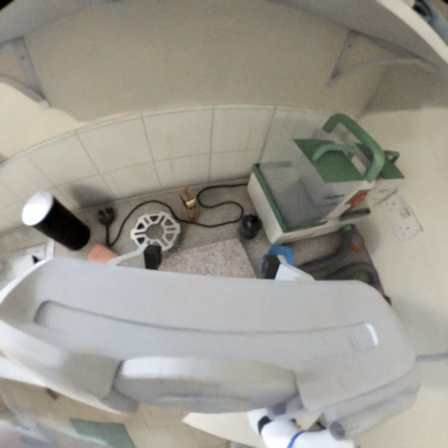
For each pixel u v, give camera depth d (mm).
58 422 569
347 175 290
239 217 574
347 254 510
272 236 495
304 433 245
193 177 575
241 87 320
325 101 379
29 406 545
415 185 347
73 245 444
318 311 77
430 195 310
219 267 492
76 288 69
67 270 79
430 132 247
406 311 413
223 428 412
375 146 267
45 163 323
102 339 52
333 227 501
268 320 71
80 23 88
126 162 435
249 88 326
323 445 171
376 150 267
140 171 483
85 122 288
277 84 322
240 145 491
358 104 388
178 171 530
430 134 250
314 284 98
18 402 511
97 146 354
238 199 603
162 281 87
